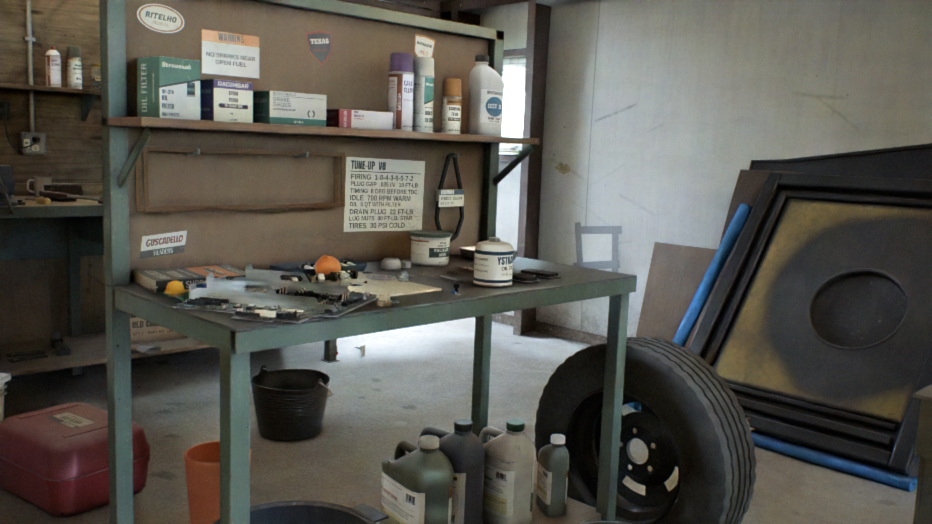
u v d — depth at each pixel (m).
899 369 3.397
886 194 3.911
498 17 5.780
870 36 4.055
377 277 2.023
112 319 1.840
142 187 1.878
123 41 1.782
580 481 2.575
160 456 3.219
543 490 2.355
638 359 2.362
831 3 4.181
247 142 2.044
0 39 3.952
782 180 4.250
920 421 1.208
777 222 4.174
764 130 4.465
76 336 4.234
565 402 2.559
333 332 1.599
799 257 3.961
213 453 2.677
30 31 4.001
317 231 2.217
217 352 4.825
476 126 2.415
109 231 1.818
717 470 2.213
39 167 4.139
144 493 2.880
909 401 3.303
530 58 5.317
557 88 5.438
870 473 3.234
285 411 3.388
